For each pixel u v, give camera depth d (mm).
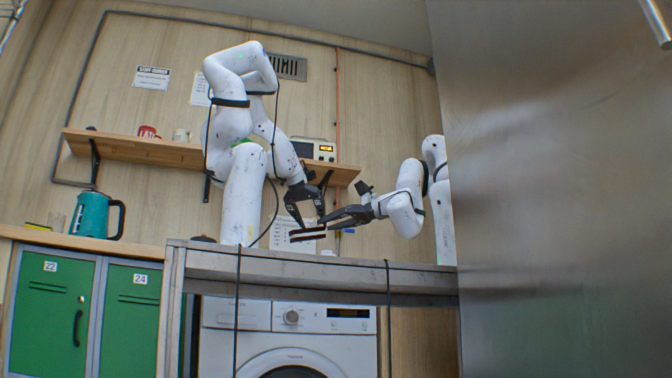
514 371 707
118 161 1813
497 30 884
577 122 647
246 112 1102
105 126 1847
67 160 1729
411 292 1297
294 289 1189
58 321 1065
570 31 669
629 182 536
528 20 783
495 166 856
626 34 549
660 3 483
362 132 2294
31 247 1109
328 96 2310
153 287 1205
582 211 620
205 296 1278
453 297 1376
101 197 1408
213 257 825
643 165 514
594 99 613
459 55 1033
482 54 936
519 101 799
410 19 2385
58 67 1860
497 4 888
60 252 1139
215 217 1876
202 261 814
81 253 1162
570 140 660
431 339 1434
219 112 1092
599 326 549
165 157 1796
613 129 572
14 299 1035
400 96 2474
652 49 502
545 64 731
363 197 1478
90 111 1845
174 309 758
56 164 1689
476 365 816
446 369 1409
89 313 1111
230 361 1231
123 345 1111
